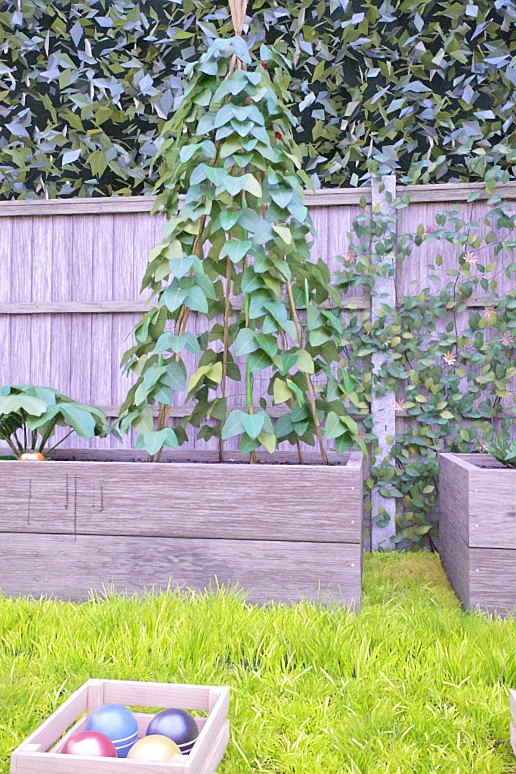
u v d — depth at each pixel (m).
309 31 4.043
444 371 3.171
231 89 2.478
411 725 1.394
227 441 3.298
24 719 1.385
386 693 1.588
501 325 3.047
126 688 1.344
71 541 2.269
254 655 1.817
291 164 2.632
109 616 1.895
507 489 2.082
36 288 3.466
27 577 2.286
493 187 3.138
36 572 2.282
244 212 2.439
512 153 3.043
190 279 2.469
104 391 3.393
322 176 3.950
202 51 4.233
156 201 2.728
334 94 4.235
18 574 2.291
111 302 3.374
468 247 3.176
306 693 1.583
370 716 1.424
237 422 2.254
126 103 4.375
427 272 3.196
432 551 3.097
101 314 3.411
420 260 3.205
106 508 2.257
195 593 2.205
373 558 2.943
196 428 3.325
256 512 2.187
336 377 3.236
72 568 2.265
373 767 1.233
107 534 2.254
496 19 4.115
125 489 2.250
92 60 3.888
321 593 2.148
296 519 2.168
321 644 1.727
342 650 1.741
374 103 3.901
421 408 3.079
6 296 3.483
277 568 2.171
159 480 2.235
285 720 1.432
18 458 2.759
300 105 3.716
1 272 3.494
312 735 1.332
